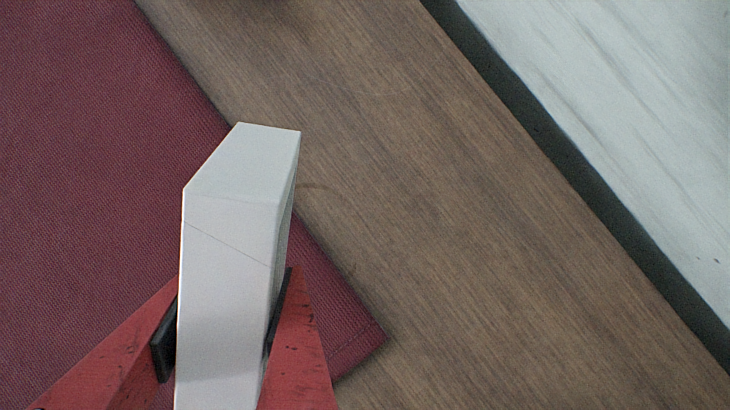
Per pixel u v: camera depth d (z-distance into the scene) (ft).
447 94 1.178
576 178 1.297
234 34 1.207
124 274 1.155
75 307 1.153
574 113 1.087
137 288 1.151
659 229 1.103
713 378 1.107
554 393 1.116
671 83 0.775
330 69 1.192
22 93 1.198
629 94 0.881
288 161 0.426
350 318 1.127
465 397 1.122
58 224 1.170
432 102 1.178
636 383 1.111
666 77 0.776
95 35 1.203
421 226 1.155
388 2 1.201
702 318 1.212
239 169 0.388
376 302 1.145
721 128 0.748
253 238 0.353
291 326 0.390
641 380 1.112
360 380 1.132
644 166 0.990
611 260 1.134
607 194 1.206
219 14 1.213
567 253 1.139
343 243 1.158
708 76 0.704
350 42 1.196
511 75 1.226
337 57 1.194
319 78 1.192
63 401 0.323
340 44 1.196
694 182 0.888
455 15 1.273
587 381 1.115
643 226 1.157
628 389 1.111
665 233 1.092
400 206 1.161
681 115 0.803
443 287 1.143
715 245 0.961
